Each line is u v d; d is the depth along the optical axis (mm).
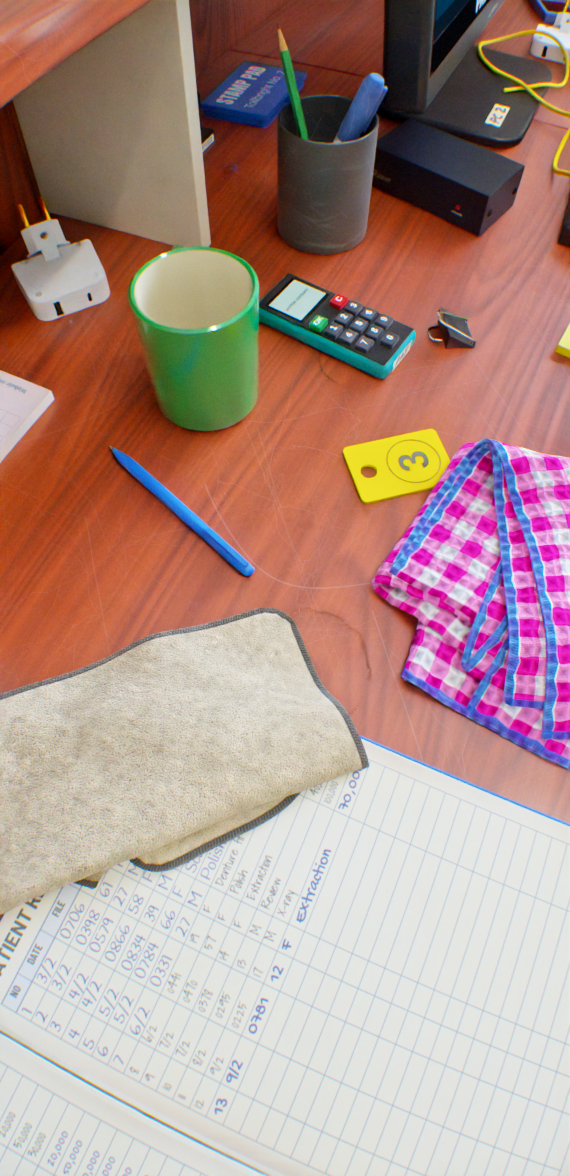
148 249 573
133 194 544
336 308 515
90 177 546
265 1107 283
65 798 341
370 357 491
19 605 413
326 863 334
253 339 427
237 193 612
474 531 412
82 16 305
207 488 454
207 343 400
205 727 351
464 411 487
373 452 466
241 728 350
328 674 393
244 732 349
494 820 344
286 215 551
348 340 494
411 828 342
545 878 330
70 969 310
